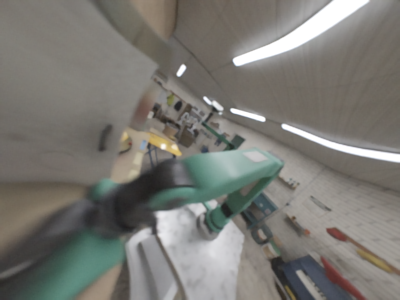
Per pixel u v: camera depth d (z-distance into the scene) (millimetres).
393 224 1087
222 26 828
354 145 909
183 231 406
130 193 86
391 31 447
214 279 285
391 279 1038
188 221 470
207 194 100
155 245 636
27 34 99
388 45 468
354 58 519
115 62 132
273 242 1558
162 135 1399
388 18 433
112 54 124
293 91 986
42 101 123
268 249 1446
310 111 1007
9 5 93
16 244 56
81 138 171
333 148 1136
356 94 616
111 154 224
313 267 1096
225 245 462
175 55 2211
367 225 1148
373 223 1135
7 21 96
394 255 1052
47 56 107
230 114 4097
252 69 1184
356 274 1117
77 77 122
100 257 63
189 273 265
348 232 1199
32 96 119
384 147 795
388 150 801
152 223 137
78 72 120
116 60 131
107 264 65
